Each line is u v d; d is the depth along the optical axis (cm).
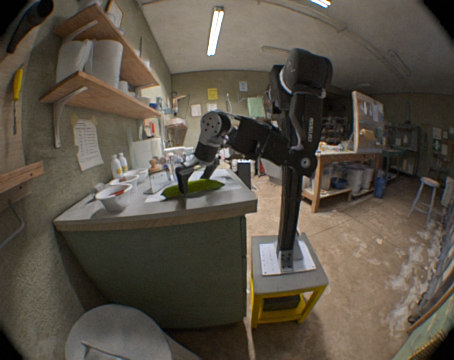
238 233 41.3
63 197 35.7
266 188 277.4
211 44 178.2
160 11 87.1
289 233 54.3
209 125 31.6
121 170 72.3
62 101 27.9
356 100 134.7
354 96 135.5
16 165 13.1
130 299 44.7
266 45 192.5
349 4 44.3
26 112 14.3
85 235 33.4
